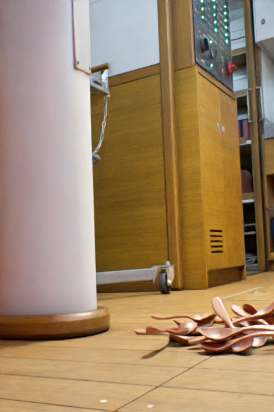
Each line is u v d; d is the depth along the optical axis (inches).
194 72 102.03
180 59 103.77
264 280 115.29
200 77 103.56
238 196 120.17
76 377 30.94
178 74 103.85
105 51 111.50
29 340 47.30
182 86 103.26
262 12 163.01
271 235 162.77
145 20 106.62
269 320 42.07
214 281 105.54
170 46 103.57
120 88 109.04
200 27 106.86
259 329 36.05
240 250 118.58
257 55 166.88
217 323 47.35
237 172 120.81
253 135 166.33
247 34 168.96
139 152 105.90
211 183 104.80
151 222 103.69
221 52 117.98
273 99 181.04
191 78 102.31
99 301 86.74
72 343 43.93
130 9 108.66
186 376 29.37
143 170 105.21
